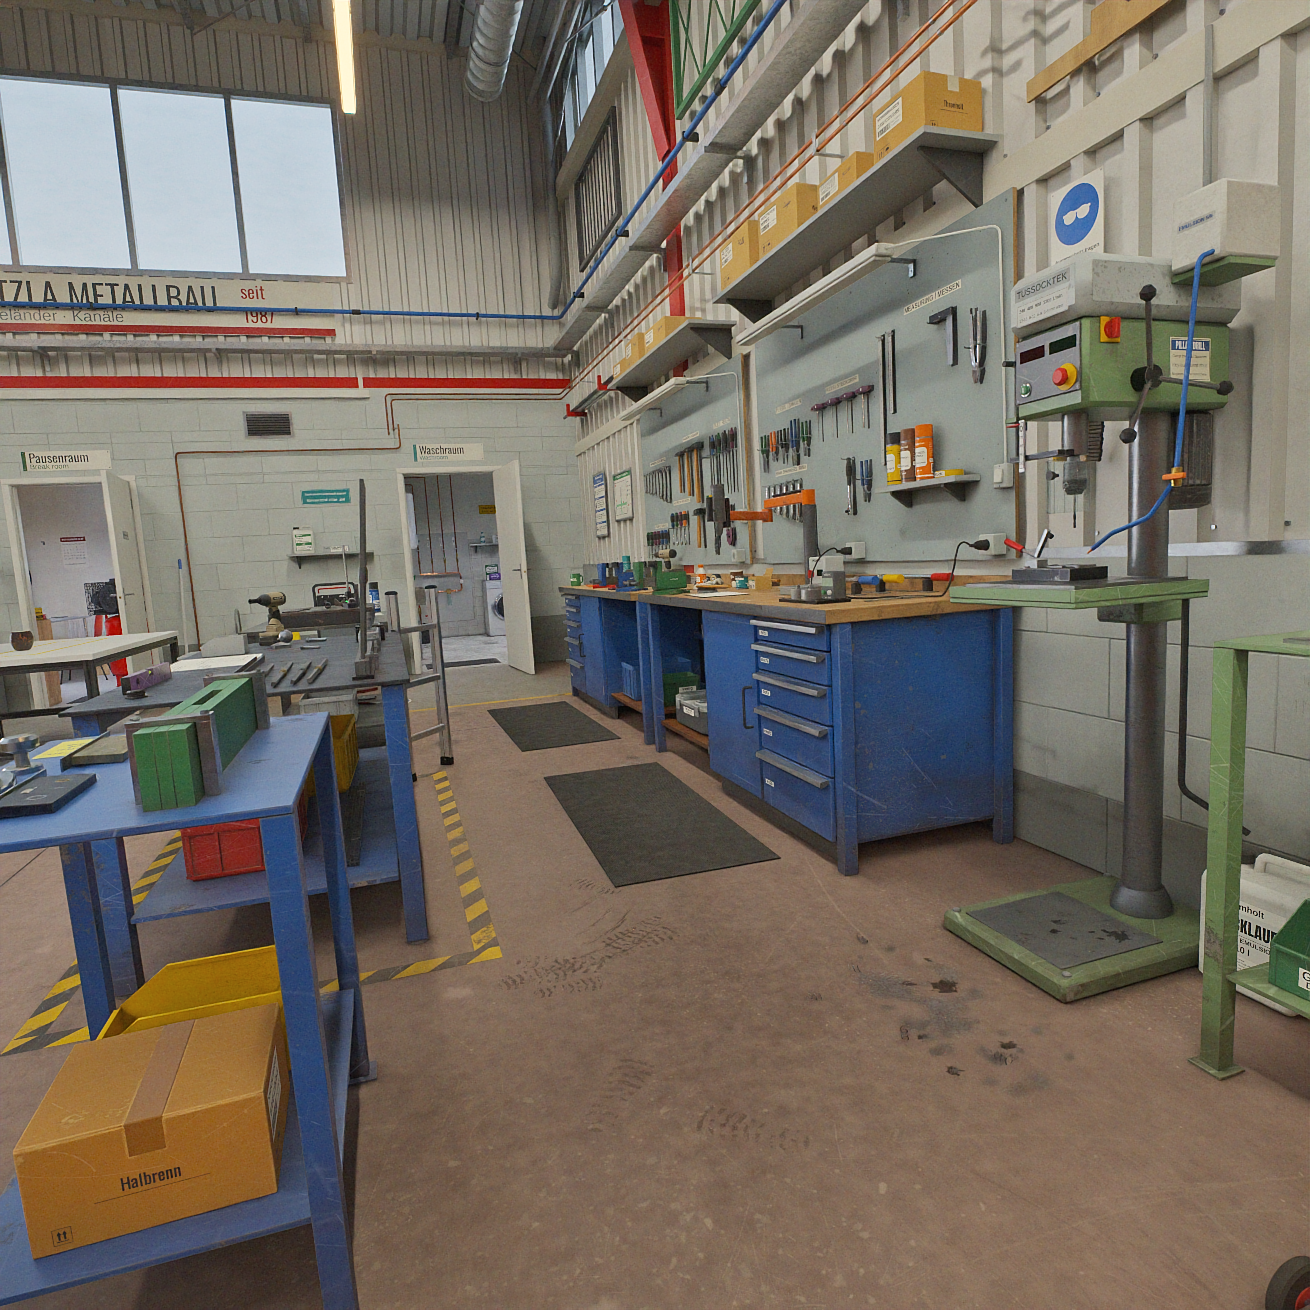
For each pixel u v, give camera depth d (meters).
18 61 6.981
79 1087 1.167
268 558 7.973
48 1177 1.055
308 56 7.668
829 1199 1.355
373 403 8.129
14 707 7.432
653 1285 1.213
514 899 2.655
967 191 2.766
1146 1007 1.842
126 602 6.912
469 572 12.812
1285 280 1.919
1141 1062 1.652
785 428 4.209
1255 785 2.083
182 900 2.244
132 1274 1.279
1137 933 2.061
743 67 4.361
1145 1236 1.242
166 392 7.525
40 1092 1.763
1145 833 2.145
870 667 2.673
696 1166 1.447
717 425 5.072
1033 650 2.772
